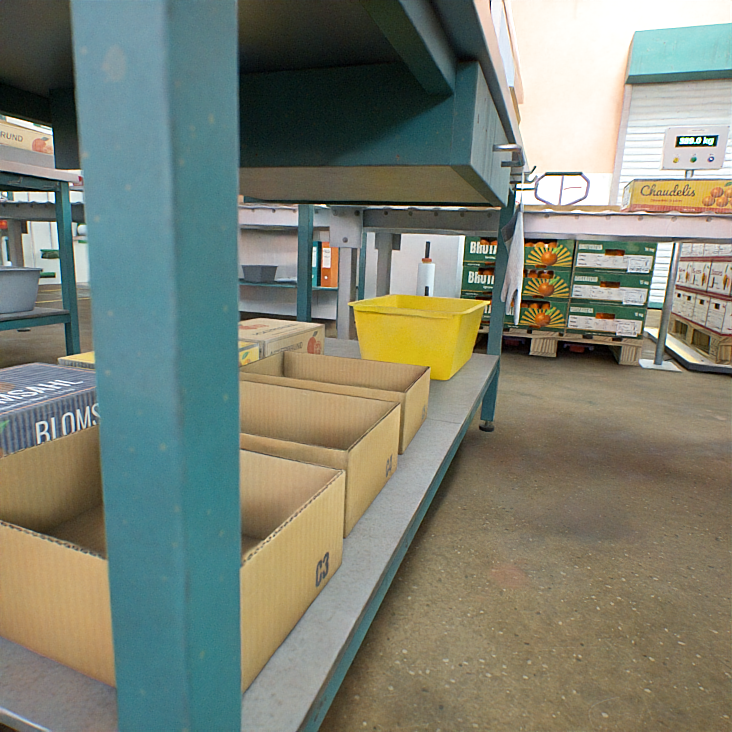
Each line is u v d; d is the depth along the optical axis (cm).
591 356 300.8
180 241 17.3
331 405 72.9
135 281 17.8
